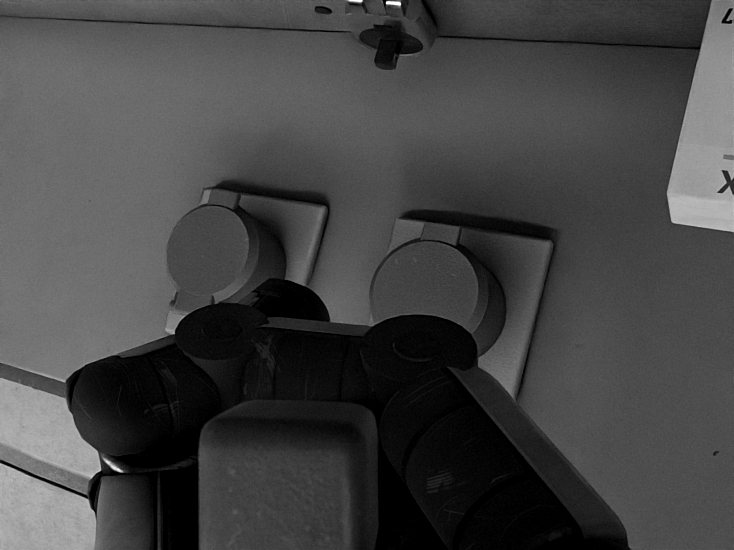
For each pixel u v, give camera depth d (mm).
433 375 203
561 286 512
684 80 505
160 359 226
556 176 526
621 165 511
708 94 402
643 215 500
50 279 685
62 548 653
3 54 760
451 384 200
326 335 221
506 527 172
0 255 714
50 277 686
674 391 475
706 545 453
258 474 110
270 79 632
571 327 505
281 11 612
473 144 554
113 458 241
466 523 181
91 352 653
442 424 194
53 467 671
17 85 745
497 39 561
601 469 483
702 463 462
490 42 563
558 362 504
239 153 631
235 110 640
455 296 487
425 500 193
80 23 727
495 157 546
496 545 173
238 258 555
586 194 516
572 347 502
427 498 191
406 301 499
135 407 221
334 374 215
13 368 709
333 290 576
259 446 110
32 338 681
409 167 570
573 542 167
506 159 542
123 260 657
